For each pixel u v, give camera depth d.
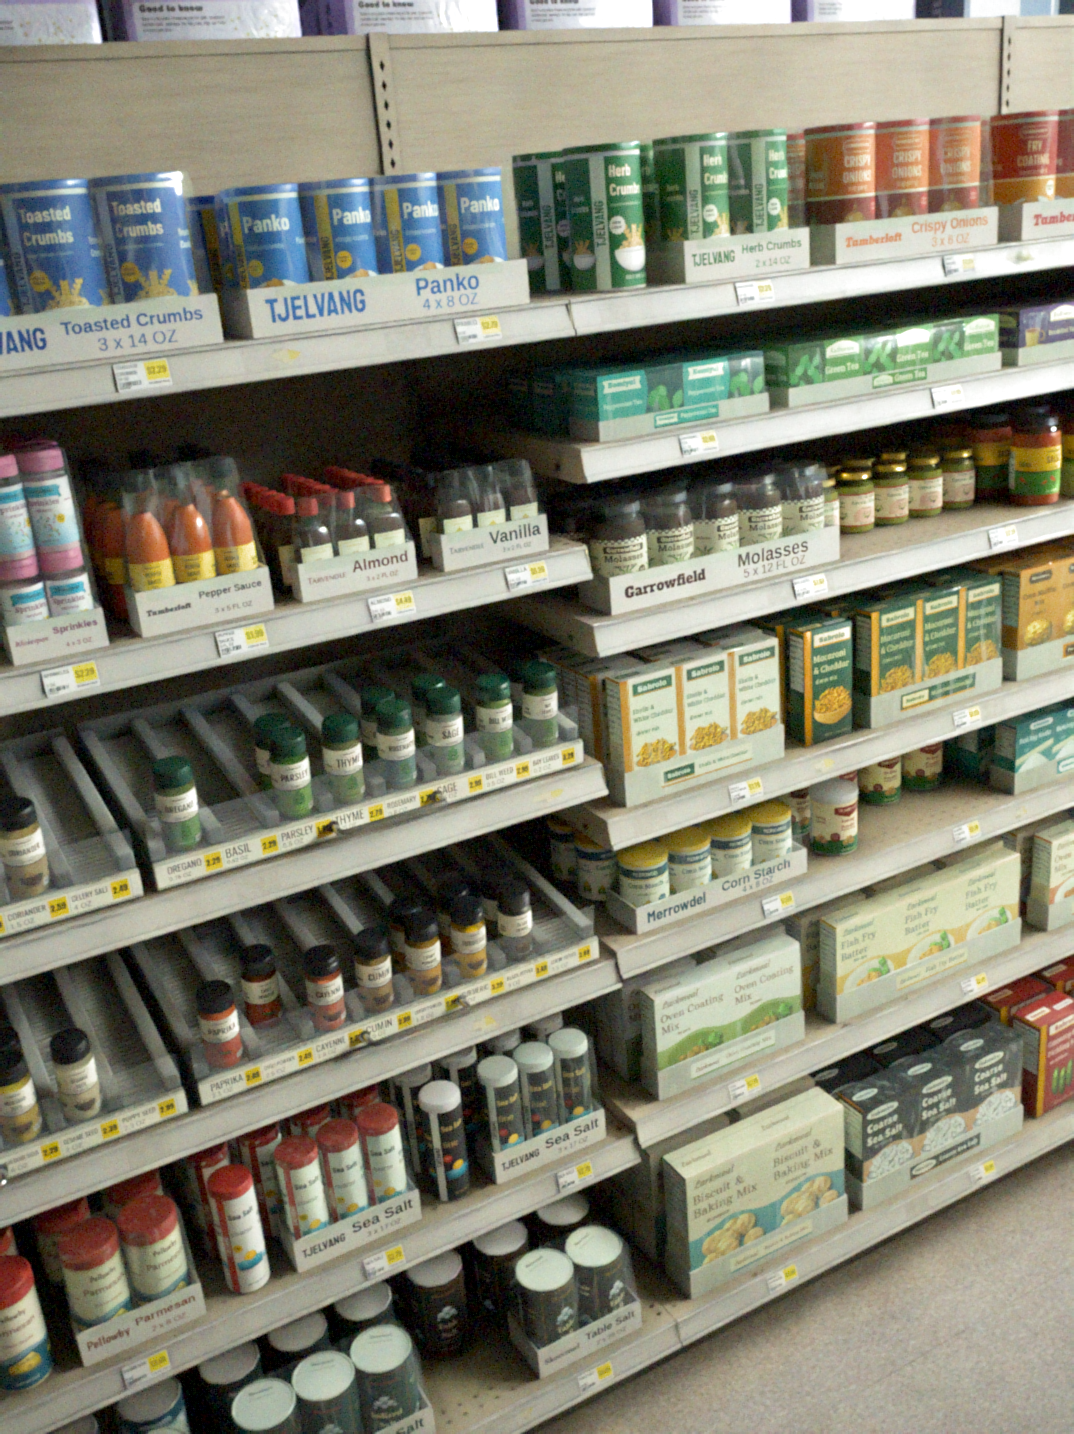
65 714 1.944
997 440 2.212
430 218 1.553
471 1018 1.848
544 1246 2.114
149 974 1.852
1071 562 2.230
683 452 1.762
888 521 2.133
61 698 1.453
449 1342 2.025
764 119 2.242
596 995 1.931
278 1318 1.791
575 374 1.754
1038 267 1.972
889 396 1.916
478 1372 2.006
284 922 1.970
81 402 1.384
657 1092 2.065
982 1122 2.350
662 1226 2.148
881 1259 2.348
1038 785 2.334
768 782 1.994
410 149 1.969
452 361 2.088
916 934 2.257
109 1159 1.638
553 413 1.801
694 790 1.943
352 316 1.530
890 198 1.876
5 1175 1.567
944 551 2.043
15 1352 1.650
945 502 2.198
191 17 1.951
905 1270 2.320
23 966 1.517
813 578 1.933
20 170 1.732
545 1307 1.965
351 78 1.902
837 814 2.131
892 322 2.048
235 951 1.929
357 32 2.069
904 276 1.865
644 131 2.142
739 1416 2.074
